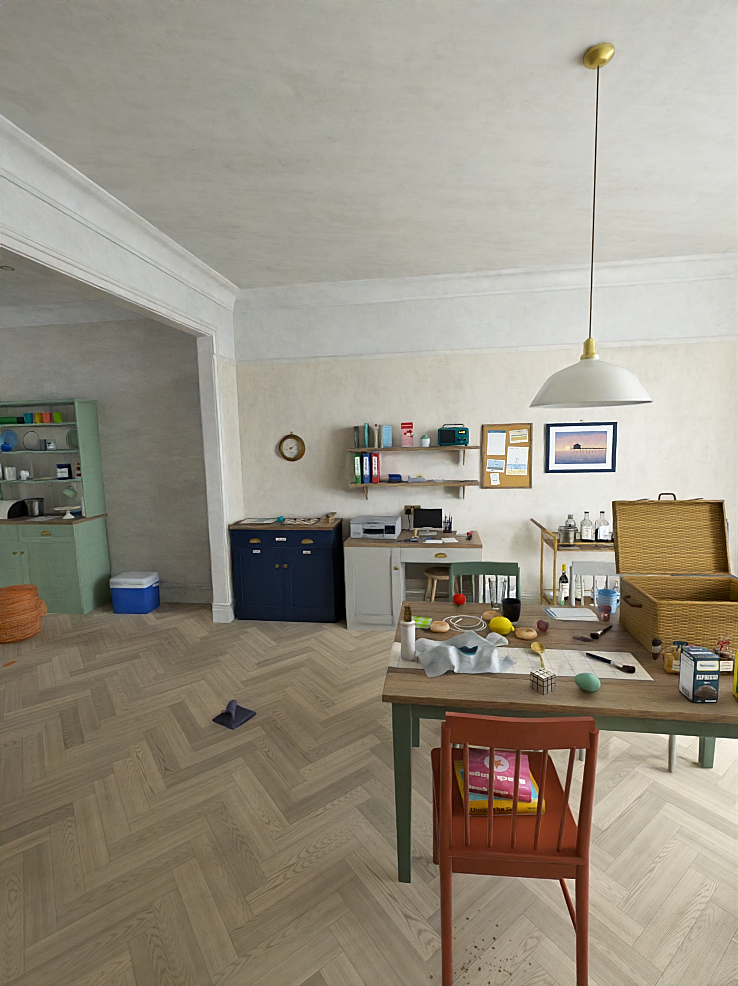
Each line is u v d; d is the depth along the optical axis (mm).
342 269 3669
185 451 4504
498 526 4148
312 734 2554
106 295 2722
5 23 1455
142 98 1787
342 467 4294
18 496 4823
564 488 4026
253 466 4420
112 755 2424
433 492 4197
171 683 3128
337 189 2480
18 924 1582
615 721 1520
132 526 4687
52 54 1575
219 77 1693
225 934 1533
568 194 2593
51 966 1452
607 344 3828
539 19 1488
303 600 4058
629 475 3935
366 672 3209
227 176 2332
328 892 1666
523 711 1562
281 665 3338
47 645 3767
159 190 2446
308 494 4373
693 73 1731
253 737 2541
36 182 2159
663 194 2619
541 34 1544
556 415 3963
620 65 1684
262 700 2898
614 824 1923
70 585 4374
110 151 2108
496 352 3967
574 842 1320
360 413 4209
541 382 3949
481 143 2117
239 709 2783
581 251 3422
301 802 2080
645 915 1560
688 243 3324
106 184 2377
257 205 2629
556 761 2298
